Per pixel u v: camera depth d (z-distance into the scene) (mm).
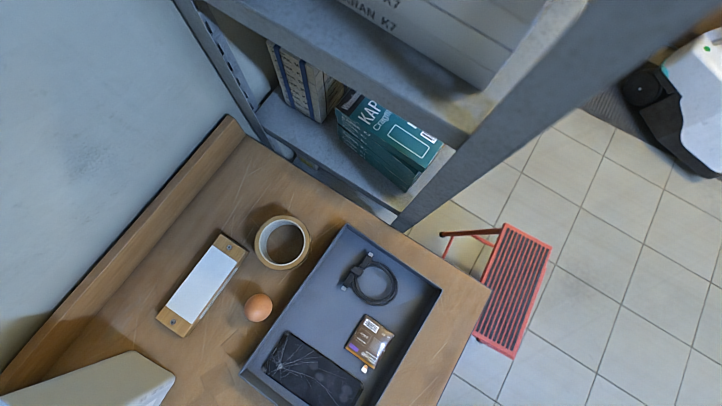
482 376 1317
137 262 541
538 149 1617
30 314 441
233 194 593
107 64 343
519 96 196
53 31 287
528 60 292
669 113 1530
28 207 355
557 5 312
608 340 1392
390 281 567
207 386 508
